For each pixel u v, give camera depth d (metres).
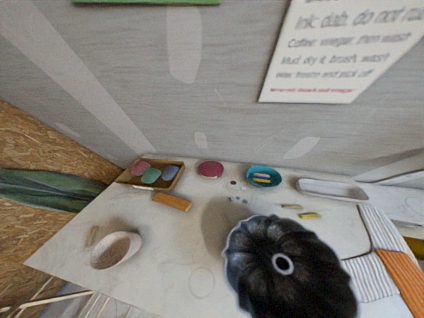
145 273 0.288
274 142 0.404
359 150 0.365
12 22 0.238
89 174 0.831
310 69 0.211
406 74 0.199
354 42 0.175
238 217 0.379
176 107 0.350
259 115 0.322
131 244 0.279
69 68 0.303
